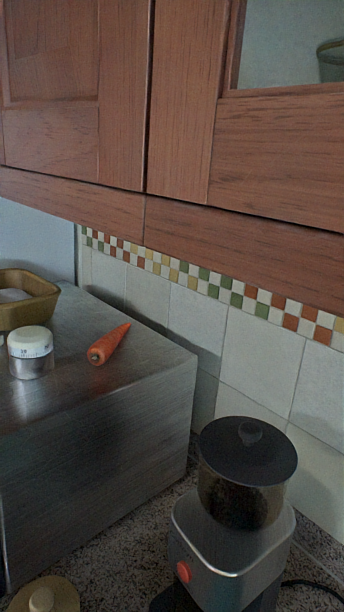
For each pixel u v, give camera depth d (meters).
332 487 0.585
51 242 0.978
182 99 0.236
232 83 0.215
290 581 0.576
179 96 0.237
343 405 0.546
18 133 0.416
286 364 0.605
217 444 0.432
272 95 0.197
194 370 0.654
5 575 0.512
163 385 0.610
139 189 0.283
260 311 0.623
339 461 0.568
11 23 0.386
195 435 0.796
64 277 1.035
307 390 0.585
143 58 0.254
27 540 0.516
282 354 0.607
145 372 0.588
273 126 0.195
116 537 0.626
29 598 0.450
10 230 0.899
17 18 0.372
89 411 0.519
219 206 0.231
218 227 0.236
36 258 0.964
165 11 0.233
